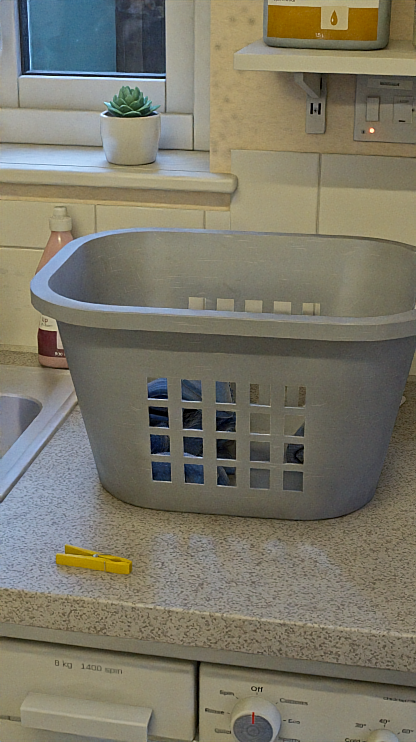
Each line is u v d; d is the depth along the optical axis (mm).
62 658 1123
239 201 1509
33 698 1137
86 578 1076
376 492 1244
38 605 1057
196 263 1345
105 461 1200
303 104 1456
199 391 1256
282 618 1016
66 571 1087
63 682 1134
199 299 1571
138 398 1129
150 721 1131
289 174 1484
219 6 1432
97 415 1164
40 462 1307
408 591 1058
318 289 1331
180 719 1123
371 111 1428
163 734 1134
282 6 1265
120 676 1118
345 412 1109
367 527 1171
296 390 1360
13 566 1095
